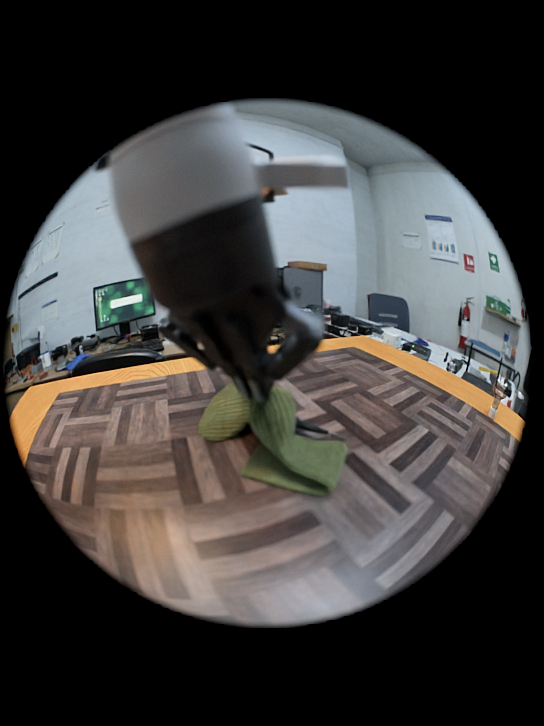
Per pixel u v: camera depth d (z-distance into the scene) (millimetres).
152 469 173
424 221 1569
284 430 186
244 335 132
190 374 382
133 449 194
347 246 1821
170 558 87
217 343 152
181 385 342
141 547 88
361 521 122
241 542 113
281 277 1507
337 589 65
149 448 200
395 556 78
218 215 69
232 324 123
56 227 618
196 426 246
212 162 51
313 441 212
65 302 954
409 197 1573
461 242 1209
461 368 653
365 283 2522
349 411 273
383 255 2366
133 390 318
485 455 130
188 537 111
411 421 237
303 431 240
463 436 181
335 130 1054
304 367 412
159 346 900
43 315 850
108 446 188
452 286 1562
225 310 128
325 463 172
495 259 806
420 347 806
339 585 68
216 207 66
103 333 1198
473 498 87
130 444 200
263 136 1052
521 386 719
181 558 90
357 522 122
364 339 609
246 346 139
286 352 143
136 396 301
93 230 877
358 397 306
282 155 1220
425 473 151
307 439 216
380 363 430
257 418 204
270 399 213
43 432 161
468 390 291
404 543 87
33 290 700
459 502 95
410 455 182
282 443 179
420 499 124
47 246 641
